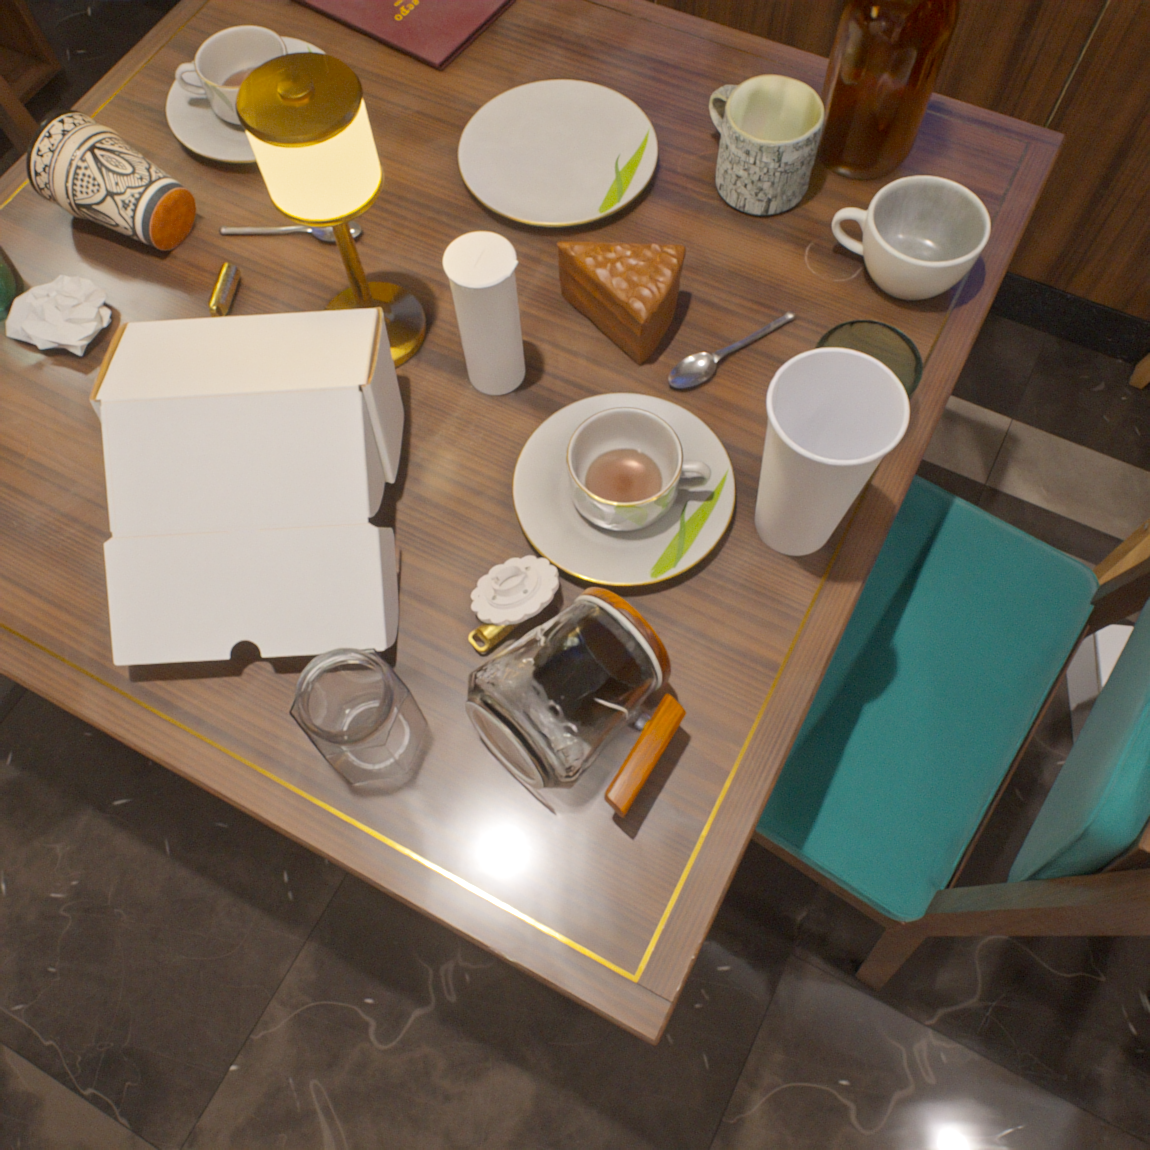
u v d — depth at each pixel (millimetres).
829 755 970
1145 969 1322
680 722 663
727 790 687
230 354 724
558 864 670
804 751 973
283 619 704
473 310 733
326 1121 1274
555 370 839
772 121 901
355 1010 1328
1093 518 1604
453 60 1002
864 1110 1263
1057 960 1330
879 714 984
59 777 1473
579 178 919
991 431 1678
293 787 697
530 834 679
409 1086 1289
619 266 799
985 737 977
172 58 1015
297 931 1373
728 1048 1297
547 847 675
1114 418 1682
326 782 698
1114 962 1327
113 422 696
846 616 739
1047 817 778
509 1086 1285
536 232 904
